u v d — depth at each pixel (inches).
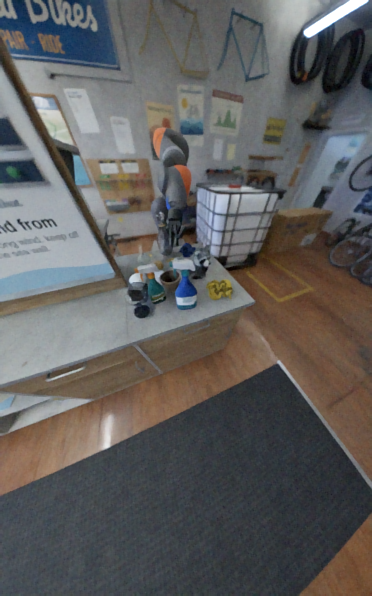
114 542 24.35
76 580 21.41
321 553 23.12
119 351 23.03
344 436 34.82
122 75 68.24
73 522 25.80
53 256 19.71
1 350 18.95
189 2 59.16
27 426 36.31
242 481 29.87
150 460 32.27
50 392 24.81
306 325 60.46
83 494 28.41
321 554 23.04
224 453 33.10
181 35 65.27
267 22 70.08
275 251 108.44
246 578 21.72
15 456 32.18
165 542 24.45
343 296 74.06
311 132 119.53
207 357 50.50
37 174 13.65
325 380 44.61
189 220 125.11
